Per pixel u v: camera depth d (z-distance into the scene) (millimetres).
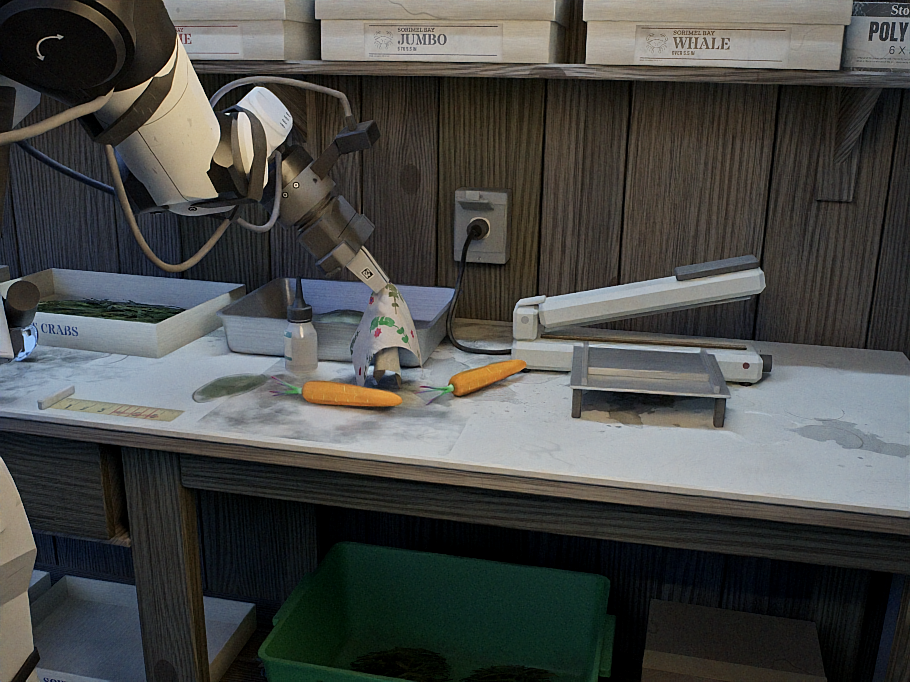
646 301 1291
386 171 1606
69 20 559
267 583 1916
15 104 734
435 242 1624
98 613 1784
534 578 1611
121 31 580
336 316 1526
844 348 1483
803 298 1504
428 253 1631
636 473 1012
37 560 2047
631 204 1526
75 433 1155
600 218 1544
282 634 1433
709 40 1183
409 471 1060
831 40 1148
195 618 1272
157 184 791
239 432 1107
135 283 1678
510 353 1421
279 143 1057
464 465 1037
